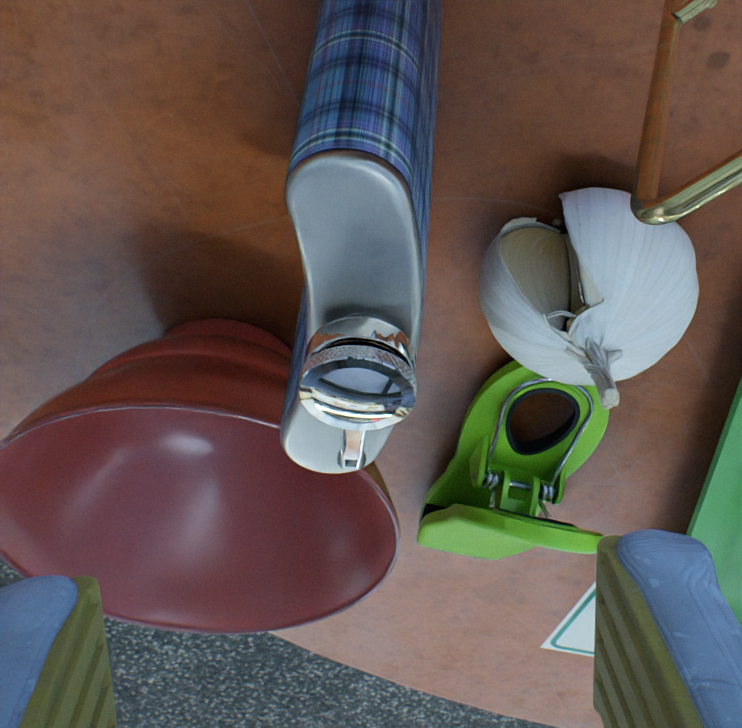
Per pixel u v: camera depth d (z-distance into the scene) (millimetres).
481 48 304
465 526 399
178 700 2251
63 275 361
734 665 122
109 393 310
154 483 391
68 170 331
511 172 333
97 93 312
